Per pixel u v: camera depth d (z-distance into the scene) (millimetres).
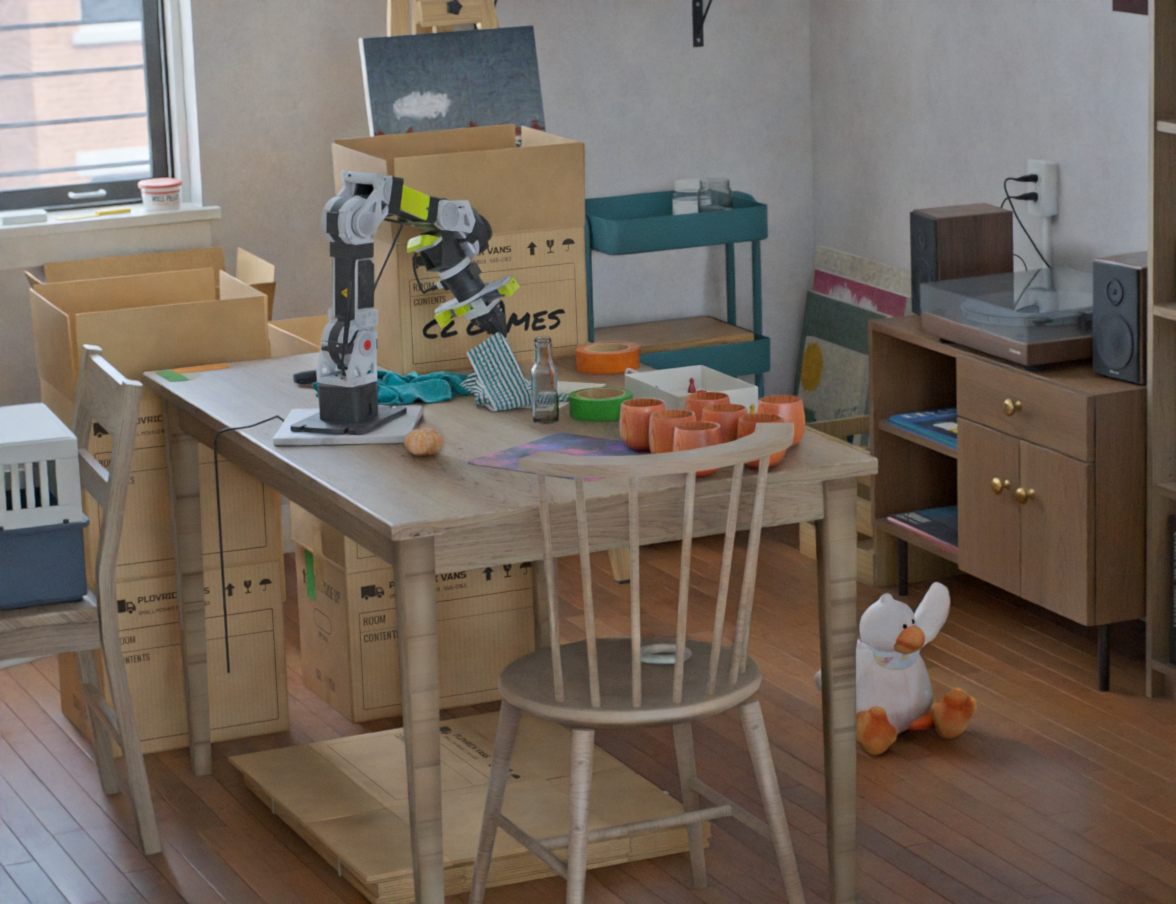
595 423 5313
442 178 5683
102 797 5880
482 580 6310
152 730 6114
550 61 7606
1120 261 6178
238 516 6100
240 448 5492
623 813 5520
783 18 7830
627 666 5018
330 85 7399
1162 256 6066
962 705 6027
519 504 4790
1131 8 6559
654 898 5288
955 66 7239
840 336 7717
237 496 6091
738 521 4970
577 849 4800
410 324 5718
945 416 6893
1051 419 6230
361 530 4951
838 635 5065
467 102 7046
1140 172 6601
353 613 6213
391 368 5777
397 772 5772
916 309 6909
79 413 5732
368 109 6970
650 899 5284
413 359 5732
